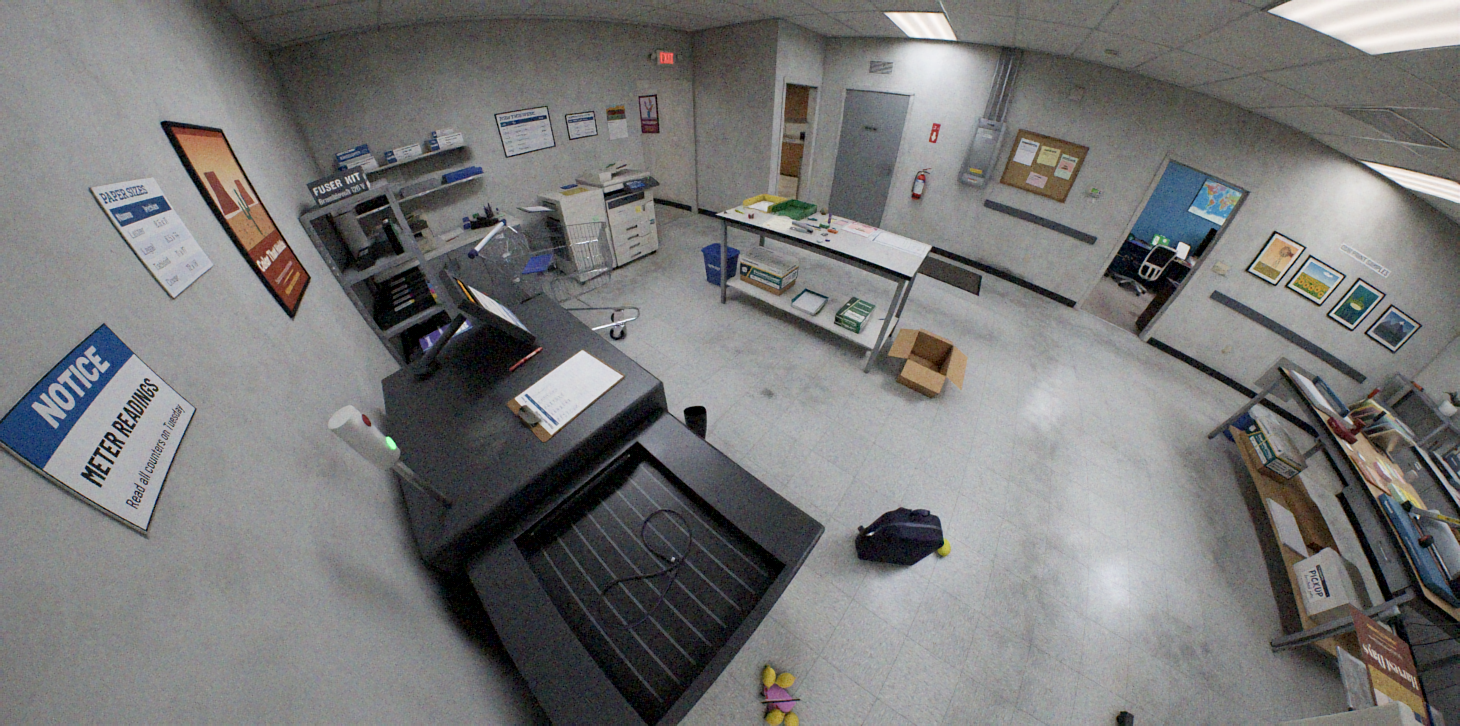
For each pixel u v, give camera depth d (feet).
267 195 2.394
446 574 2.378
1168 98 5.130
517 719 1.608
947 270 12.456
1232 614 2.322
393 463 1.632
